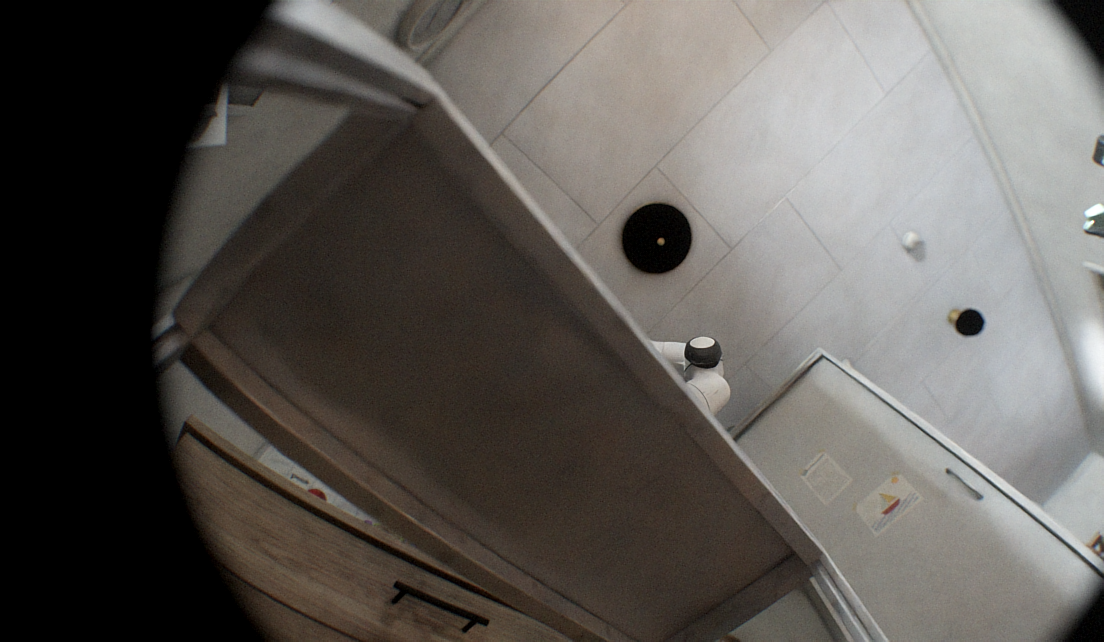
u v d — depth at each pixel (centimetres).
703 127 211.7
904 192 250.4
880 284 269.4
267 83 16.1
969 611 111.5
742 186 226.8
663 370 52.8
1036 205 254.9
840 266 257.9
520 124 192.5
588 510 62.5
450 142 39.0
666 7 188.3
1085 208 221.0
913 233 258.7
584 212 213.0
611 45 189.2
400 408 50.6
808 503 173.7
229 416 105.4
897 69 222.7
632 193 215.1
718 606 77.7
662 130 207.8
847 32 210.1
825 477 175.9
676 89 202.5
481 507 58.2
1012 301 304.5
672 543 68.8
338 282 44.1
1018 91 202.0
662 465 62.7
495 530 60.1
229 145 98.4
